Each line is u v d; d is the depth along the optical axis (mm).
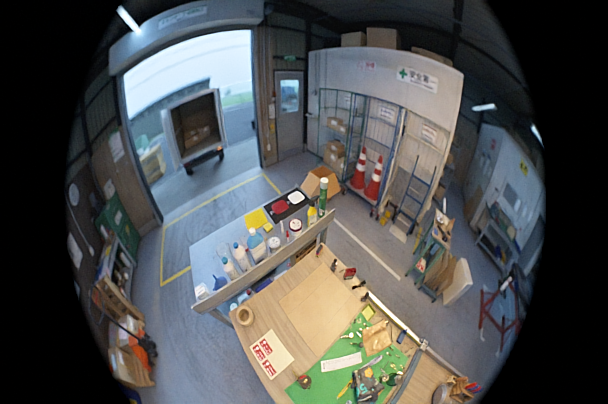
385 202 2455
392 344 551
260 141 3212
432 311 1122
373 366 482
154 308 936
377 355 526
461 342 546
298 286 890
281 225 1095
